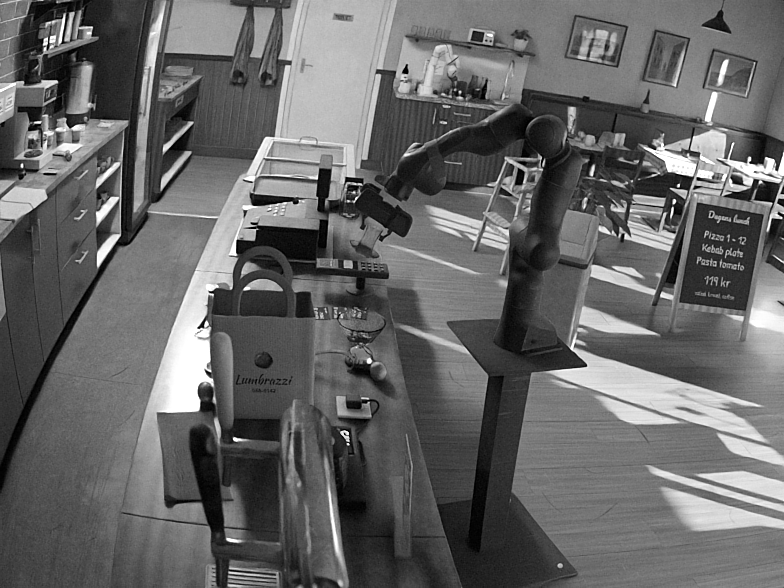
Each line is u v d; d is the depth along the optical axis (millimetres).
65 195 2396
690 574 2636
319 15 6049
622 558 2638
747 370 4634
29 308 1965
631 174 6416
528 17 7012
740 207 4937
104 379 2440
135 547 868
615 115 7757
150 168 4060
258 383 1355
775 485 3403
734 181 8459
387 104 6723
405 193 2096
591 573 2509
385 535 1200
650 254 6495
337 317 1945
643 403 3890
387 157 6443
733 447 3668
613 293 5353
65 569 1389
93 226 2937
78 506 1692
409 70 6663
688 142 8203
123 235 3676
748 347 5005
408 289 4472
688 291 4914
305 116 6382
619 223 4460
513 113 2011
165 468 1077
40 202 1986
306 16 6024
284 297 1455
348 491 1241
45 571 1306
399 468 1407
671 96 8056
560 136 1991
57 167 2340
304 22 6002
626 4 7399
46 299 2198
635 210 7885
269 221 2173
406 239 5313
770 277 6742
